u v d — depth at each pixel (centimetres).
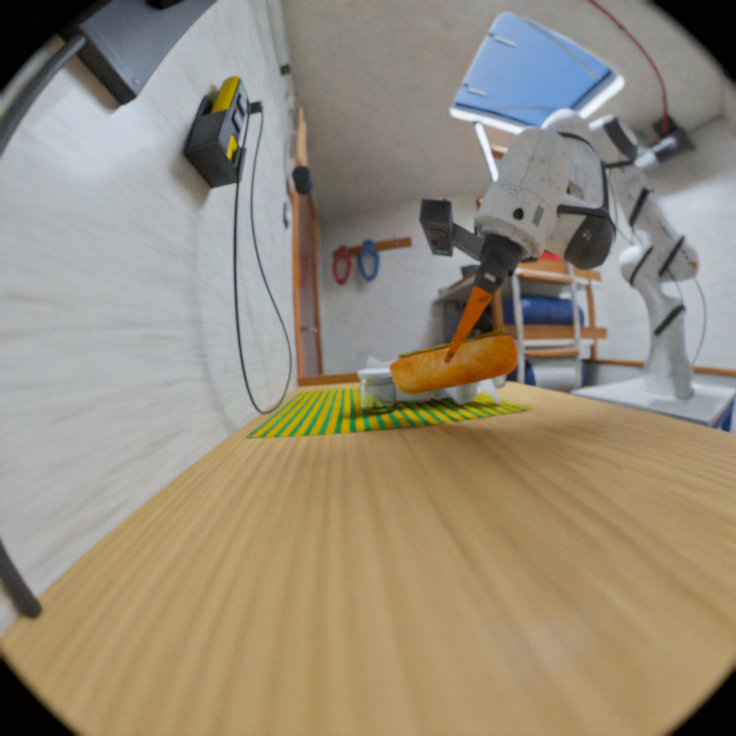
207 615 6.0
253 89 26.6
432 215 22.1
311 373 111.7
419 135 90.2
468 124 79.1
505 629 5.4
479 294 22.1
